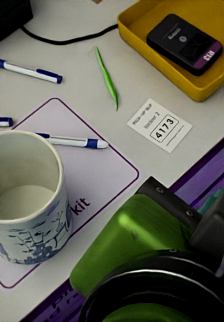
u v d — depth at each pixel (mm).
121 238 262
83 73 973
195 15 1017
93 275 272
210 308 231
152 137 918
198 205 1249
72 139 908
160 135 919
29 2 989
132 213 262
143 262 238
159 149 909
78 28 1015
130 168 895
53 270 829
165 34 978
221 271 240
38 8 1037
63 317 1075
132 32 952
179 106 942
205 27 1005
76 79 968
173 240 261
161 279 235
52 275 826
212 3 1029
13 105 949
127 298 242
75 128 928
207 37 973
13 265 833
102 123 931
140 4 988
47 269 830
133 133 922
